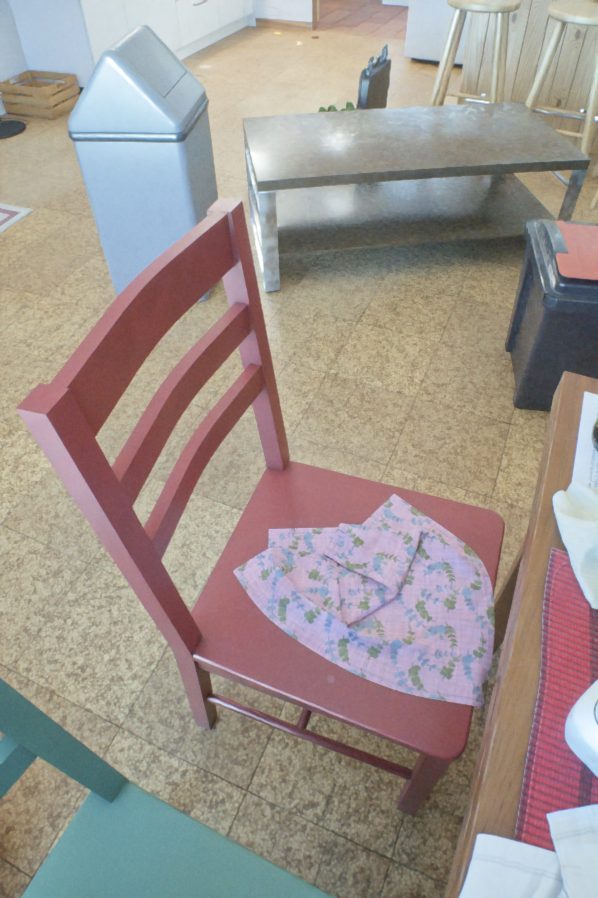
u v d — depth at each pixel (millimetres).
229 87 3854
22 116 3590
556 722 497
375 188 2454
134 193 1876
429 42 4032
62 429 501
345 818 1084
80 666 1284
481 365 1937
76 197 2797
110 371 572
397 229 2220
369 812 1090
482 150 2045
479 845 435
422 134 2144
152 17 3811
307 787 1121
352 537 957
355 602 890
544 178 2881
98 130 1730
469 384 1876
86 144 1767
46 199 2792
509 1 2344
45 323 2122
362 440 1722
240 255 751
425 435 1732
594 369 1622
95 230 2574
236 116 3481
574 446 712
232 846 683
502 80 2700
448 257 2384
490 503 1566
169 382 701
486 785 469
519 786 467
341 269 2330
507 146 2070
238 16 4732
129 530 628
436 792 1111
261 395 935
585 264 1433
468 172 1974
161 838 689
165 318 662
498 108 2334
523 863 425
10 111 3594
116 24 3538
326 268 2335
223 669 832
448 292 2218
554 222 1593
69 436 512
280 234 2203
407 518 995
